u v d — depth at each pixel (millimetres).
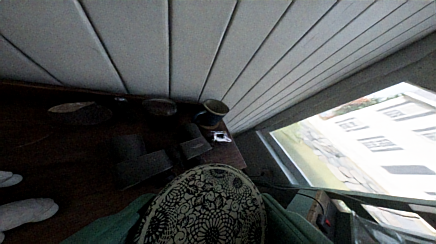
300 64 277
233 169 71
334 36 219
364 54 313
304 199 469
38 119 146
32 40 114
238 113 508
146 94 233
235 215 54
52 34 114
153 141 201
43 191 111
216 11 132
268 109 576
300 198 485
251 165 1039
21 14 97
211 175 65
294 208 430
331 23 189
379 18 206
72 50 130
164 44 151
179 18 129
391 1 180
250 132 1017
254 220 54
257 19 152
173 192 54
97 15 110
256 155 970
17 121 136
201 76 226
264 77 289
